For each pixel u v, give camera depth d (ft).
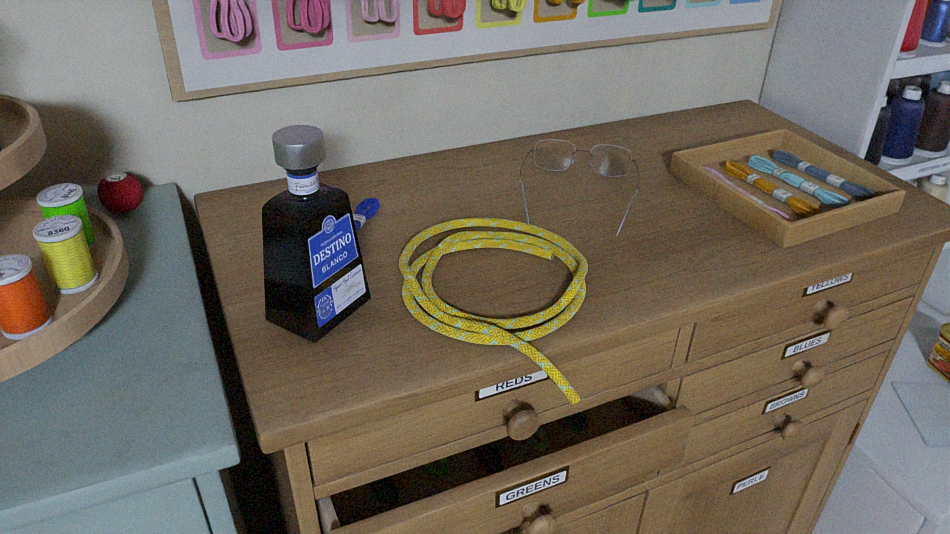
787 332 2.734
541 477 2.219
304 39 2.620
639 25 3.219
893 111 3.594
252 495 3.817
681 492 3.045
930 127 3.707
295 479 2.006
